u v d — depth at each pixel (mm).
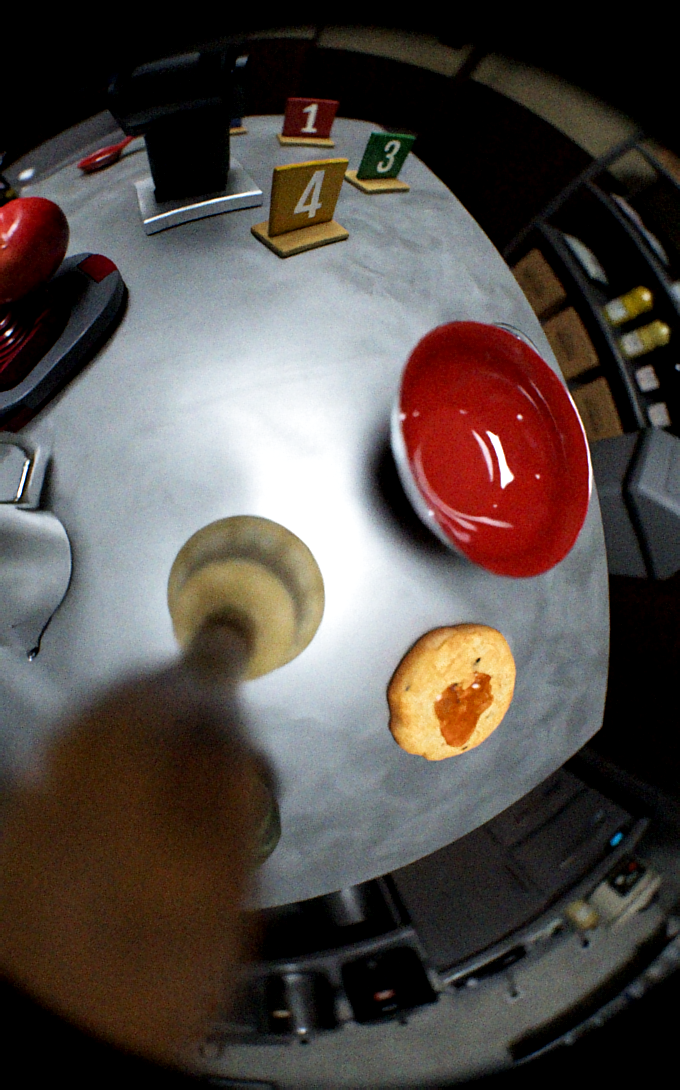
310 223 129
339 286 146
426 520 113
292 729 155
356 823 169
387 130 915
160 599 137
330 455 152
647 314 594
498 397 142
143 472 132
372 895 869
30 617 98
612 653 1410
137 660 136
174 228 117
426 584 167
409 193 151
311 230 132
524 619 186
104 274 97
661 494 471
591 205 433
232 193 110
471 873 725
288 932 904
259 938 768
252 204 124
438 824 186
